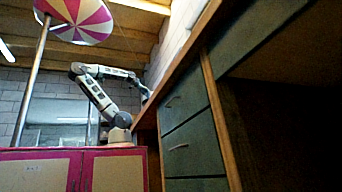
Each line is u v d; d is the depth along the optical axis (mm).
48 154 773
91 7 1317
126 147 982
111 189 854
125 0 2361
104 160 890
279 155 534
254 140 525
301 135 609
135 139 1582
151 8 2479
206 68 560
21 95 3385
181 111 715
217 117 493
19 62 3244
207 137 533
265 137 546
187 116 663
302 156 566
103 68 1310
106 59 3657
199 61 603
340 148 630
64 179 768
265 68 498
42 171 737
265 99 626
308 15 329
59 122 6396
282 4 329
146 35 3039
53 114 5623
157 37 3113
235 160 423
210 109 527
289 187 495
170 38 2551
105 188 841
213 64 525
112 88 4118
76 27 1439
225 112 479
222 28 495
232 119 477
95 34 1546
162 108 937
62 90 3697
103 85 4071
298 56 458
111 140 1104
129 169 941
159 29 3052
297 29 361
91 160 858
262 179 475
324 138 647
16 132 928
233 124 470
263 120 575
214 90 513
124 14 2698
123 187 888
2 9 2320
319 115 696
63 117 5950
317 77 592
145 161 1011
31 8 2449
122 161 938
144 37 3002
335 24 360
